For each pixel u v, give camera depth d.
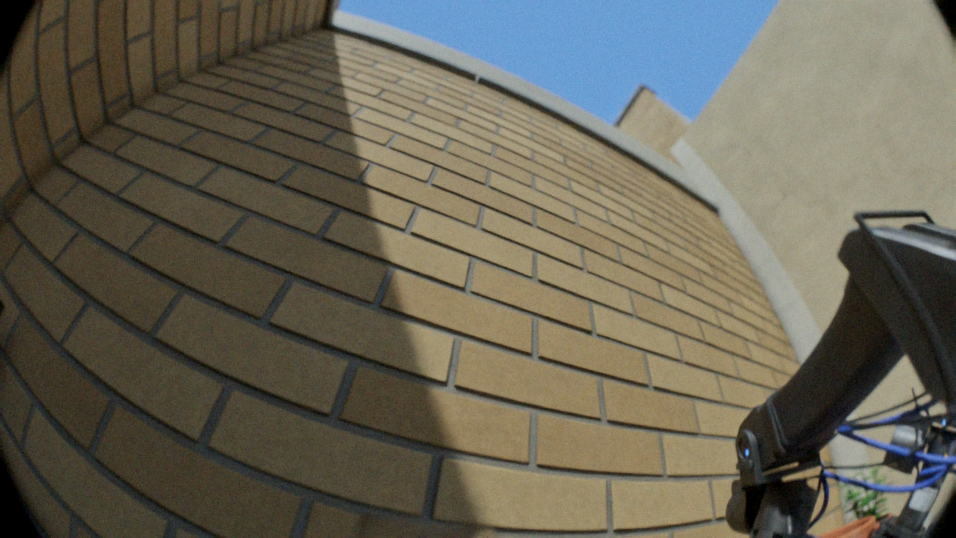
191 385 0.242
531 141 0.960
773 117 1.183
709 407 0.511
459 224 0.561
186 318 0.277
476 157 0.750
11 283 0.135
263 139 0.507
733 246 1.240
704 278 0.856
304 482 0.240
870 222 0.664
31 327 0.146
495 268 0.530
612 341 0.527
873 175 0.659
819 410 0.152
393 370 0.354
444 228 0.539
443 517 0.266
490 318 0.455
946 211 0.342
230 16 0.571
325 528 0.220
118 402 0.189
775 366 0.727
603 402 0.436
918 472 0.092
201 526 0.168
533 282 0.545
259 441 0.244
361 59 0.928
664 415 0.457
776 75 1.172
